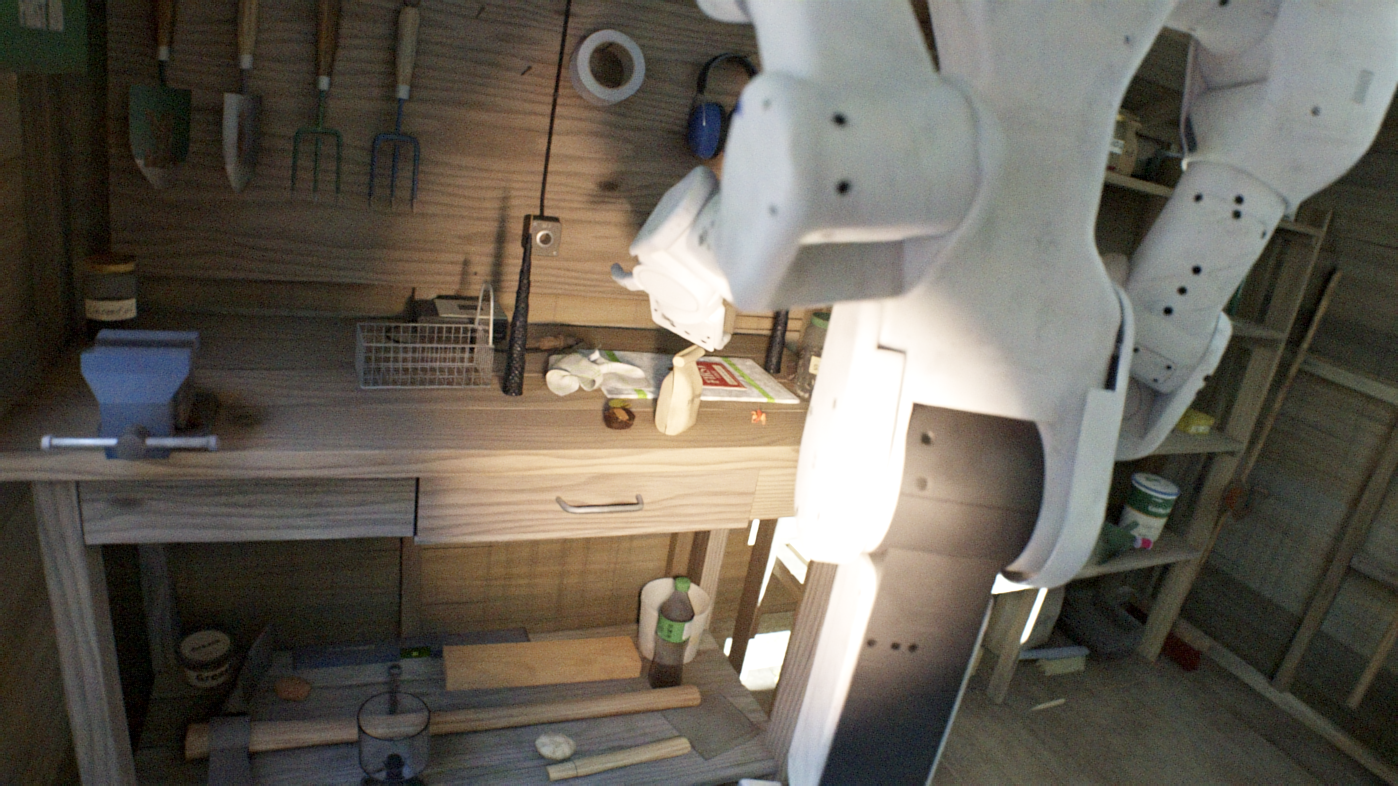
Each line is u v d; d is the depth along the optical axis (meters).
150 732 1.221
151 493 0.847
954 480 0.601
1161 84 1.734
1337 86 0.539
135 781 1.019
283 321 1.265
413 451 0.920
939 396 0.600
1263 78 0.582
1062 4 0.541
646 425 1.114
